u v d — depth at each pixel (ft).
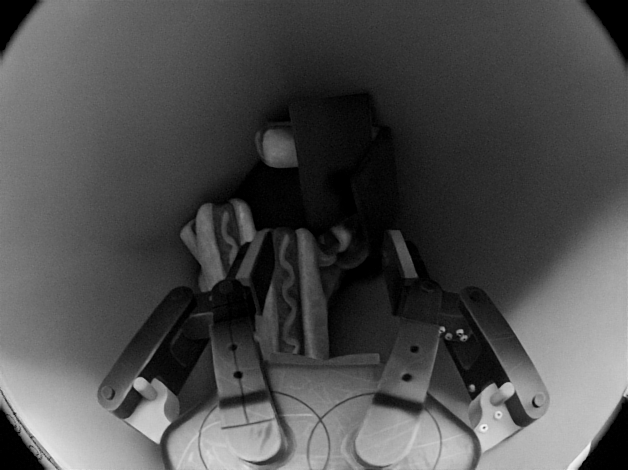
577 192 0.277
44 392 0.209
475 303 0.246
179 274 0.994
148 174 0.523
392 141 0.907
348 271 1.238
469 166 0.660
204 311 0.284
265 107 0.792
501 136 0.472
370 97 0.817
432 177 0.910
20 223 0.205
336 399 0.179
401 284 0.307
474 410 0.170
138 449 0.318
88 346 0.436
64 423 0.200
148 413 0.167
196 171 0.725
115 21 0.171
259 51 0.520
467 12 0.261
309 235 0.751
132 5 0.171
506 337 0.197
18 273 0.225
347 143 0.793
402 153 1.028
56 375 0.280
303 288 0.719
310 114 0.668
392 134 0.948
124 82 0.281
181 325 0.259
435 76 0.498
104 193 0.413
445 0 0.270
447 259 0.633
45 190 0.245
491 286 0.427
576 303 0.212
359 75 0.732
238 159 0.931
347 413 0.167
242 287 0.297
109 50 0.205
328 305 1.078
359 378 0.195
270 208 0.950
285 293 0.699
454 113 0.565
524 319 0.302
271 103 0.804
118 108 0.310
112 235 0.525
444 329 0.268
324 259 0.900
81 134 0.267
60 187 0.280
